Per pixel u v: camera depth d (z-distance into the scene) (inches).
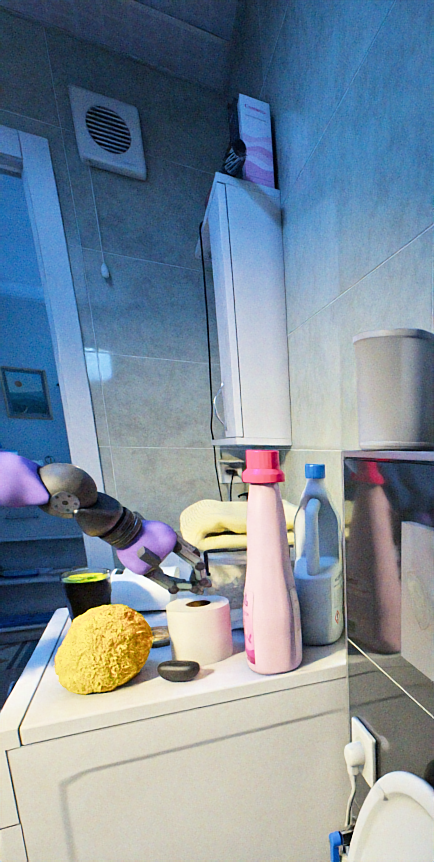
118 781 29.80
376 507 26.63
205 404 73.49
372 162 32.50
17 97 58.14
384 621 27.27
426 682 23.62
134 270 66.13
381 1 29.45
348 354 39.41
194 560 32.86
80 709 28.55
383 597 27.05
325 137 38.93
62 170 61.00
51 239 61.25
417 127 27.44
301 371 50.80
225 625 35.41
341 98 35.63
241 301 51.08
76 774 28.51
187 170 66.74
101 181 62.85
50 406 187.60
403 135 28.80
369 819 26.69
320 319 44.27
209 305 71.07
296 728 34.87
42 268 61.76
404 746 26.67
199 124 66.42
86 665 29.64
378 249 33.02
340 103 35.87
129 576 44.06
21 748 26.91
